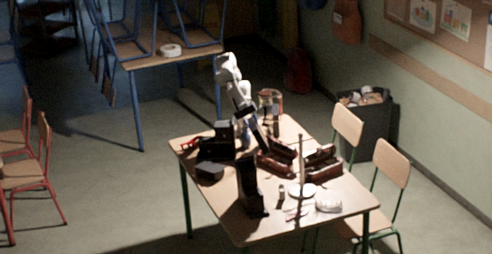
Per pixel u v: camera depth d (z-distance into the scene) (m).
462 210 4.887
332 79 6.449
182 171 4.554
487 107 4.437
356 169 5.455
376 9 5.461
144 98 6.843
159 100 6.782
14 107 6.843
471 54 4.468
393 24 5.279
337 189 3.894
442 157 5.047
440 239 4.614
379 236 3.988
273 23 7.350
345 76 6.195
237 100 3.722
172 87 7.034
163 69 7.460
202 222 4.953
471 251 4.483
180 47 5.686
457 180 4.930
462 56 4.560
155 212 5.097
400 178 3.996
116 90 7.052
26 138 5.637
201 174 4.080
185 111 6.535
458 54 4.596
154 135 6.152
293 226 3.614
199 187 3.997
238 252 4.628
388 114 5.371
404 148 5.517
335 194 3.851
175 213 5.071
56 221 5.065
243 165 3.758
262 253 4.603
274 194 3.888
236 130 4.552
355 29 5.636
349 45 6.002
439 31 4.737
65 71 7.580
